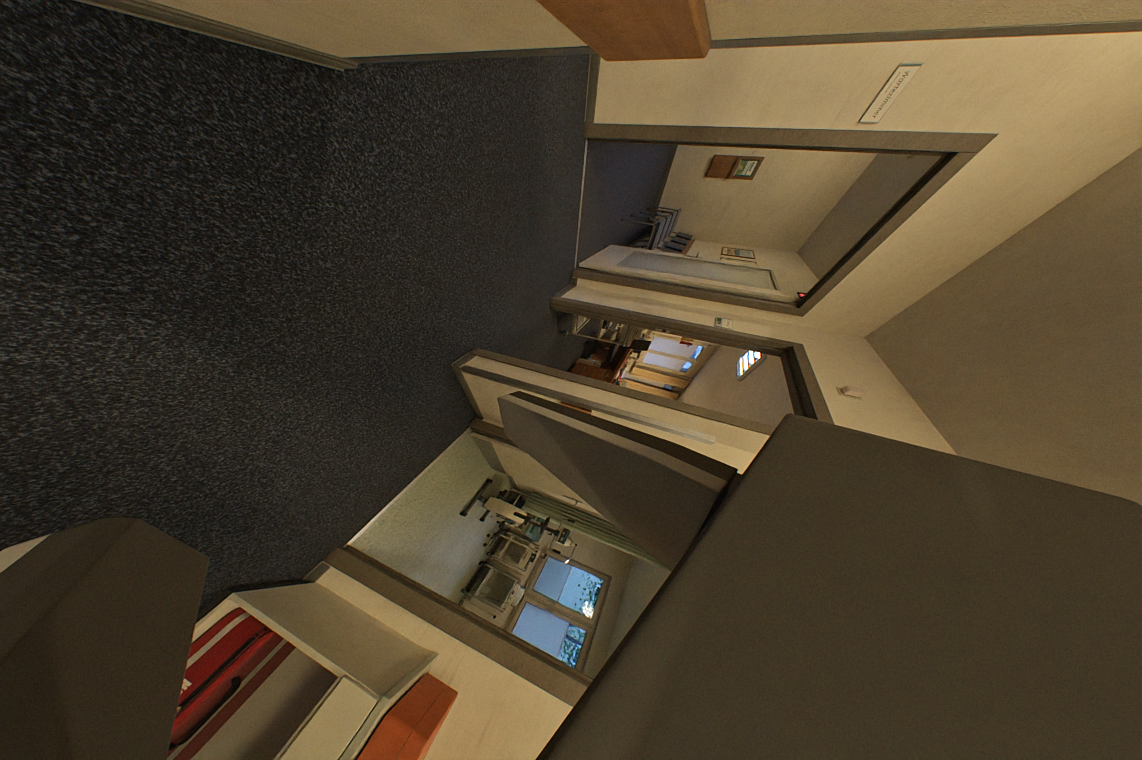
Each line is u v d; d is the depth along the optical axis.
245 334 0.707
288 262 0.720
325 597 1.142
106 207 0.475
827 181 3.585
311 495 1.092
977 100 1.146
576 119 1.566
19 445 0.499
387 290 1.000
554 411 0.061
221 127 0.542
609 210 2.692
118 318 0.532
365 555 1.375
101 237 0.482
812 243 3.882
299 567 1.196
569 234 2.134
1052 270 1.185
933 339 1.546
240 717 0.933
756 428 1.252
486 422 2.031
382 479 1.431
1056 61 1.027
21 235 0.425
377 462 1.343
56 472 0.546
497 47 0.495
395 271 0.995
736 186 3.948
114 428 0.586
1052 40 1.001
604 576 4.863
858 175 3.447
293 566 1.165
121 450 0.608
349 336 0.949
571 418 0.057
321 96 0.643
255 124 0.576
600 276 2.451
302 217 0.706
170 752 0.751
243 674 0.856
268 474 0.910
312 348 0.862
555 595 4.624
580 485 0.061
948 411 1.310
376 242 0.893
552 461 0.067
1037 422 1.018
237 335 0.694
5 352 0.452
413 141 0.860
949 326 1.495
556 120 1.417
